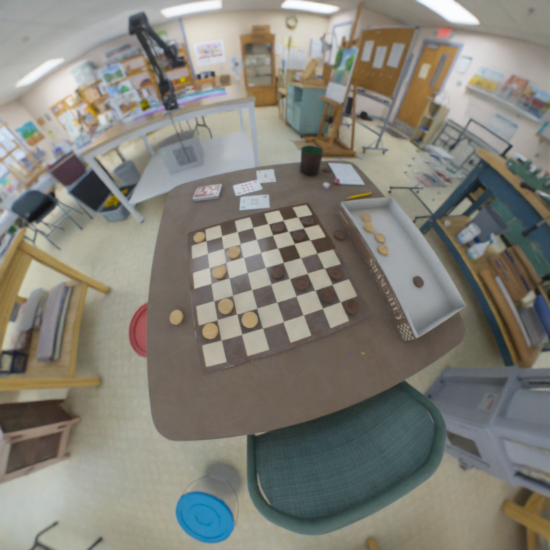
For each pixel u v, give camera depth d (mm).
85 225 1489
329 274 354
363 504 130
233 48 2133
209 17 1428
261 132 2376
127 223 1438
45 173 982
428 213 1523
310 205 456
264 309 323
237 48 2151
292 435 301
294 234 396
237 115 3027
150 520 409
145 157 2215
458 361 855
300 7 1380
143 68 1900
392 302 310
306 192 483
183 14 1184
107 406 716
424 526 369
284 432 312
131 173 1621
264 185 499
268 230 410
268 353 288
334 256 377
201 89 2696
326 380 268
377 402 319
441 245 1319
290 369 278
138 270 1178
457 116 1620
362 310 322
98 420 661
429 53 1336
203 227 421
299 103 1858
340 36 1808
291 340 298
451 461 553
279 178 518
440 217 1114
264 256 376
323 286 345
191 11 1155
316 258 374
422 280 341
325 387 263
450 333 294
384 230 415
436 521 368
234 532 440
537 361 731
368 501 132
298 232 399
